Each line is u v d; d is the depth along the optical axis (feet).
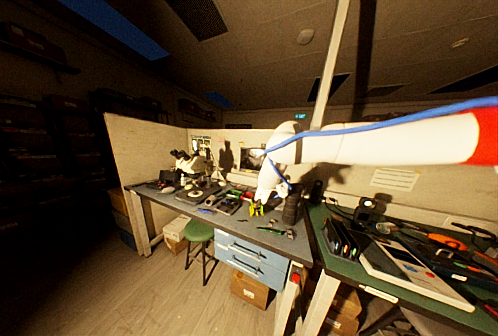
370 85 7.083
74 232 3.914
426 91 7.261
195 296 2.529
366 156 0.495
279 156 0.674
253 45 4.903
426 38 4.082
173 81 8.423
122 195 2.908
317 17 3.697
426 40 4.151
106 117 2.244
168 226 3.417
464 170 1.838
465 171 1.836
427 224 2.031
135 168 2.811
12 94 3.802
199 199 2.164
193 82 8.348
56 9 4.061
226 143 3.505
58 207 4.970
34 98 4.131
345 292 2.034
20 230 3.823
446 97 7.771
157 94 7.842
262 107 12.512
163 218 3.724
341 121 10.552
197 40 4.839
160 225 3.666
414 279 1.021
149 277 2.810
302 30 4.129
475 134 0.338
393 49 4.596
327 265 1.165
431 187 2.021
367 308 2.548
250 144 3.200
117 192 3.032
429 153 0.393
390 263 1.147
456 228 1.889
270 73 6.669
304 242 1.433
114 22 4.344
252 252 1.541
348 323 2.014
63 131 4.331
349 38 4.292
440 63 5.088
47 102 4.411
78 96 5.017
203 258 2.622
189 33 4.571
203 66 6.506
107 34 4.912
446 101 7.969
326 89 2.283
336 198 2.489
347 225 1.837
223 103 12.132
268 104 11.505
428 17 3.475
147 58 6.168
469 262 1.207
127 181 2.706
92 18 4.257
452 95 7.481
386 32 3.978
